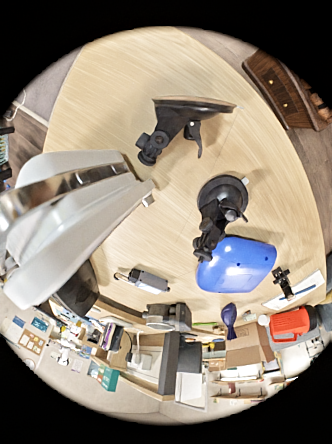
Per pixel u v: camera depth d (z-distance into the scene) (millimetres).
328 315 952
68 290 198
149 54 75
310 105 275
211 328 521
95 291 302
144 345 530
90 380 1651
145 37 61
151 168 153
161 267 258
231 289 221
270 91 414
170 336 452
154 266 258
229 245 177
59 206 56
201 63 78
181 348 523
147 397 1933
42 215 54
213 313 391
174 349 417
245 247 174
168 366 352
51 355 1545
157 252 234
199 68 81
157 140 106
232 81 85
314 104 248
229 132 118
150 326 359
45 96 518
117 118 119
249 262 176
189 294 314
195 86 94
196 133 97
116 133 130
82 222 50
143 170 155
